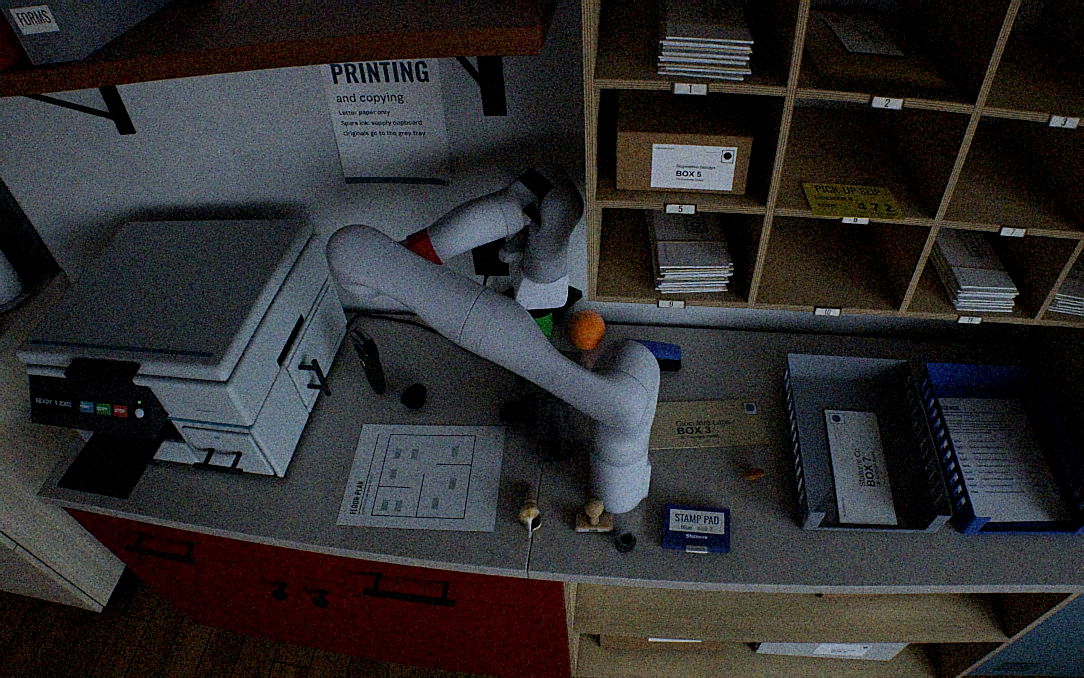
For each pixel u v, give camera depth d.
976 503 1.021
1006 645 1.190
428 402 1.262
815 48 0.733
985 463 1.075
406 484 1.132
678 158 0.797
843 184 0.838
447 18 0.727
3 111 1.167
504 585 1.094
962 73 0.686
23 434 1.392
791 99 0.697
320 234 1.329
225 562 1.225
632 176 0.825
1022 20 0.839
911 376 1.165
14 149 1.236
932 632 1.195
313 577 1.199
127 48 0.786
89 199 1.321
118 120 1.145
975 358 1.262
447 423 1.224
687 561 1.004
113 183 1.281
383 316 1.431
